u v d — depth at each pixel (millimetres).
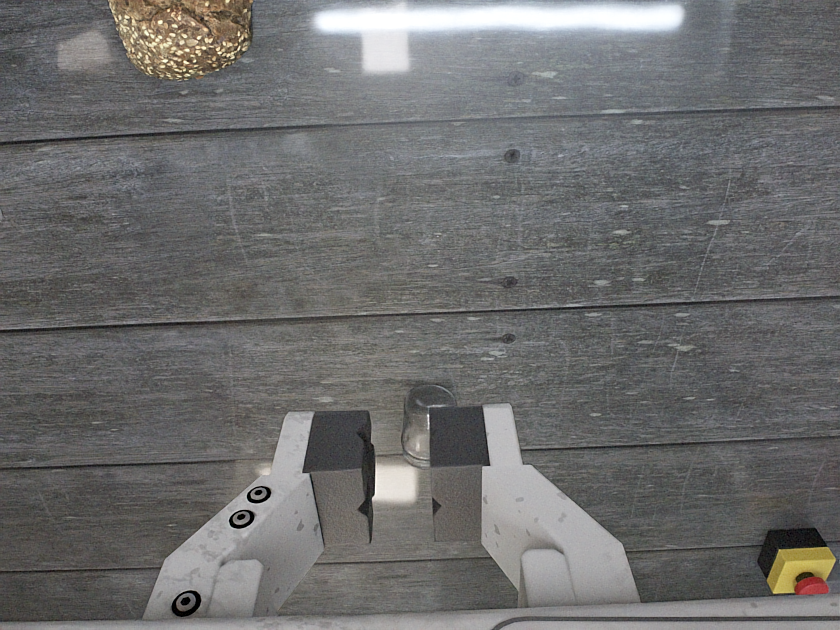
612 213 628
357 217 628
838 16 534
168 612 80
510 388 743
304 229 634
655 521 868
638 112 576
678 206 625
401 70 555
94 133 580
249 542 91
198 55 514
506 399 751
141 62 522
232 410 755
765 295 680
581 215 629
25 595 941
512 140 589
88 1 522
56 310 679
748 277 668
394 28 537
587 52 549
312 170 602
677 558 911
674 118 580
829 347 718
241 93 564
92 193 611
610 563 83
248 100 567
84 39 537
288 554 101
